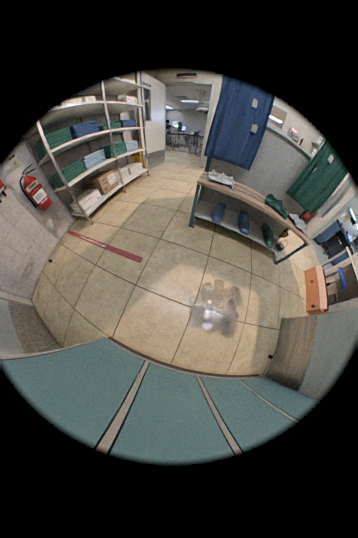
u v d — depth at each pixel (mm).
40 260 638
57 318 528
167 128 3002
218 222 765
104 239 847
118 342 524
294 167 233
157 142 1247
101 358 277
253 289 705
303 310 594
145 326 594
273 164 330
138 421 72
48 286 627
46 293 596
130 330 576
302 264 841
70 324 533
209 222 960
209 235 891
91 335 529
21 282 401
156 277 725
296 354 270
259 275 754
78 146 405
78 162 448
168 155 2361
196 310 645
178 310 643
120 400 124
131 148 854
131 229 893
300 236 429
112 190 992
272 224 762
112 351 371
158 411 123
